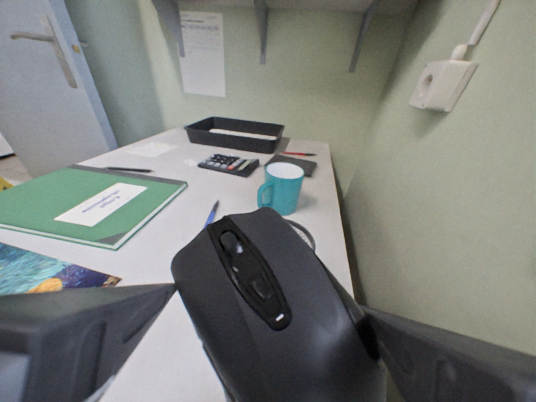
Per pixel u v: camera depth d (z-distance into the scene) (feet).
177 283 0.269
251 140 2.213
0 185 4.107
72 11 2.772
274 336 0.214
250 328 0.220
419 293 1.237
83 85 2.269
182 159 1.993
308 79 2.659
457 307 0.964
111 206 1.201
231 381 0.206
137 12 2.625
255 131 2.934
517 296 0.734
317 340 0.211
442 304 1.053
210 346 0.223
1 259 0.885
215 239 0.296
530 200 0.751
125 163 1.815
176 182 1.505
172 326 0.726
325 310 0.231
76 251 0.967
